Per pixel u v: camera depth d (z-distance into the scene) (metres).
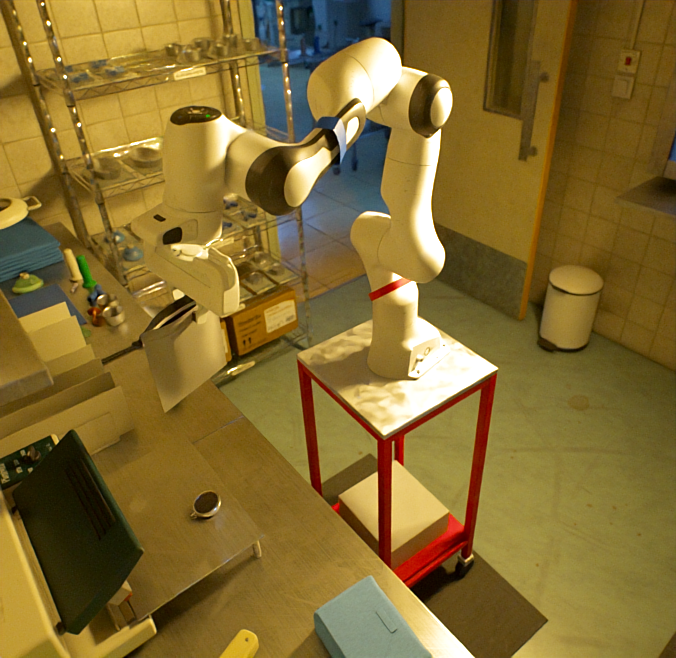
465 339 3.057
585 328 2.856
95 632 0.913
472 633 1.814
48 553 0.926
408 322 1.385
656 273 2.663
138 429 1.351
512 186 2.855
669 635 1.787
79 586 0.864
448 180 3.180
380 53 0.986
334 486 2.305
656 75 2.345
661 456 2.360
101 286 1.893
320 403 2.706
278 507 1.155
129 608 0.933
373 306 1.398
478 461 1.649
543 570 1.980
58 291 1.871
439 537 1.848
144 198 2.533
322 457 2.436
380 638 0.877
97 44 2.166
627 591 1.906
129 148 2.401
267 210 0.843
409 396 1.399
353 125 0.918
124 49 2.231
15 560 0.897
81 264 1.849
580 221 2.871
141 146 2.339
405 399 1.391
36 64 2.071
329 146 0.876
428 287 3.491
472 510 1.773
